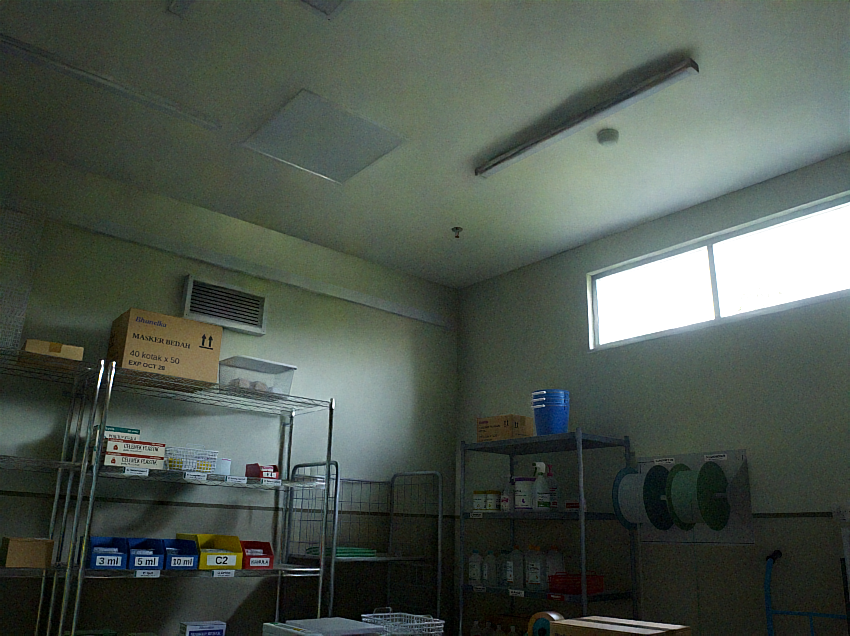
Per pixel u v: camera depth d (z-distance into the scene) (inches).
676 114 115.65
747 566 122.58
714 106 112.95
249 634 140.61
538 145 123.80
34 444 122.23
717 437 132.70
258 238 163.33
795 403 122.46
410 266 187.55
